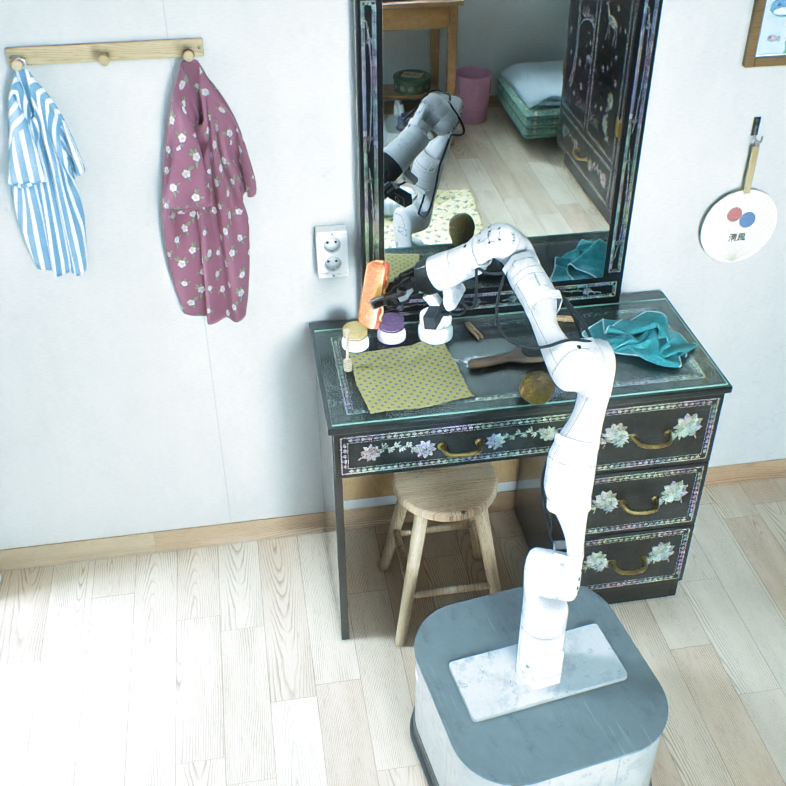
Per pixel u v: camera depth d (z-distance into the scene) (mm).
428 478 2476
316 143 2259
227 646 2584
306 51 2139
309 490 2838
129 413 2587
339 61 2163
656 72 2300
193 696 2461
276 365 2579
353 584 2756
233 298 2372
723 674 2516
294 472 2791
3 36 2019
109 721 2404
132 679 2501
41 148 2118
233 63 2127
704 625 2642
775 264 2666
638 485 2434
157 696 2461
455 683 2128
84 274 2344
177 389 2570
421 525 2426
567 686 2111
